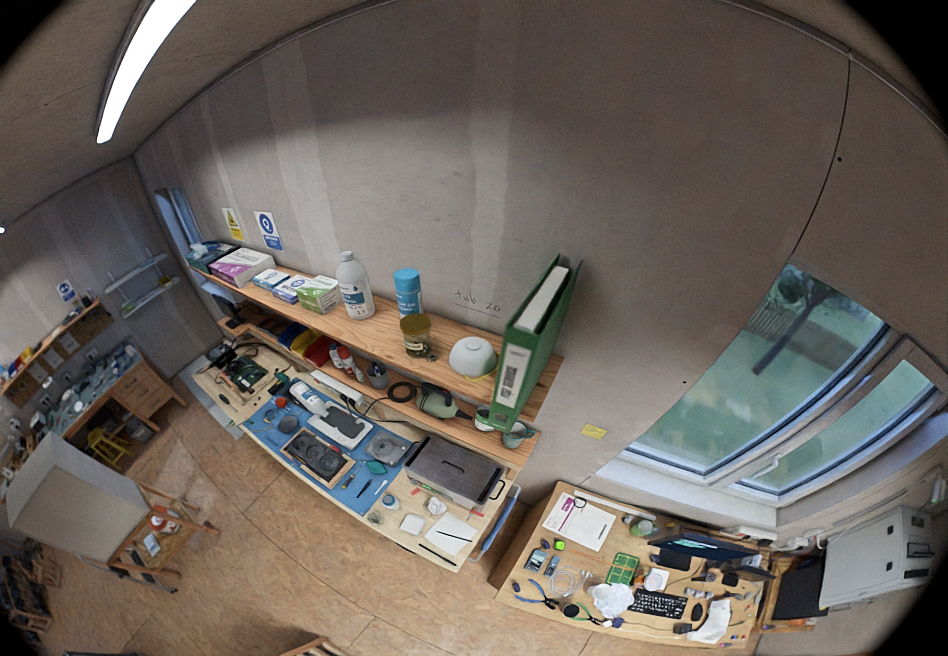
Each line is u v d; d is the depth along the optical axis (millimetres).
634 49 244
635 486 1067
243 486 1846
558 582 925
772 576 560
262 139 716
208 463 1948
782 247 324
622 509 1150
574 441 1030
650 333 596
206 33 234
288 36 405
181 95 581
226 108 666
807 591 436
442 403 1088
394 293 944
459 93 428
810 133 172
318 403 1358
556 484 1296
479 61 364
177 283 2385
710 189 347
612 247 518
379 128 552
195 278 2307
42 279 1039
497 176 529
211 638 845
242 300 1834
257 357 1701
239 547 1469
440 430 1102
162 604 912
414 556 1574
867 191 149
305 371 1644
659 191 400
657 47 223
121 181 1406
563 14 240
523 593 900
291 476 1961
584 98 348
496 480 959
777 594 616
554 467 1252
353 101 519
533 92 376
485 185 555
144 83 318
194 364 2806
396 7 307
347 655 962
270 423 1366
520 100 397
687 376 609
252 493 1813
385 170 632
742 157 278
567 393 870
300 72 491
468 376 730
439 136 515
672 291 507
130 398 1777
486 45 334
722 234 382
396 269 861
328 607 1247
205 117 737
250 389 1491
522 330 393
